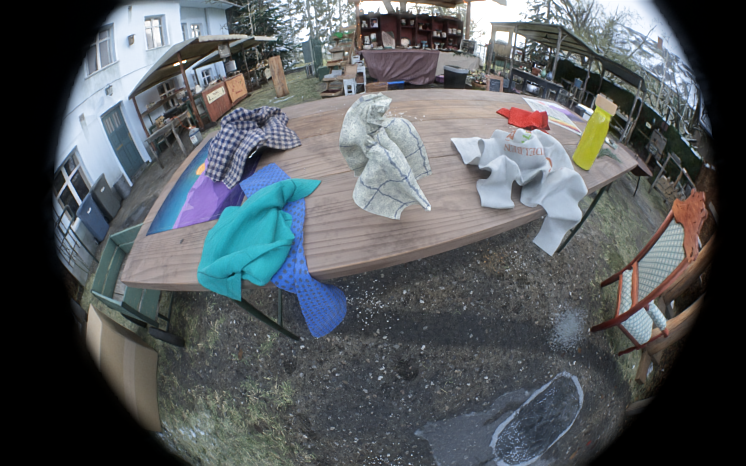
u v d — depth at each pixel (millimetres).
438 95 678
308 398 521
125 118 1512
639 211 1073
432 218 257
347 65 2858
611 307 579
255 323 749
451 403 502
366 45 2659
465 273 951
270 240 211
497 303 812
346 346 715
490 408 446
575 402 284
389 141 175
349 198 288
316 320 260
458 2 2906
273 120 448
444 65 2874
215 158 321
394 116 512
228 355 590
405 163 185
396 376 617
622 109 2724
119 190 1434
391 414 488
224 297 822
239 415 362
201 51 2976
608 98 2951
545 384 446
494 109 591
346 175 328
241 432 287
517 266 942
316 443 353
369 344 724
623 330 339
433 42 3366
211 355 558
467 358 644
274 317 787
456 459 275
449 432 396
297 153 392
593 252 900
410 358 673
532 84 4182
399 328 775
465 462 251
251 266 179
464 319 780
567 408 283
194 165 413
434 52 2878
